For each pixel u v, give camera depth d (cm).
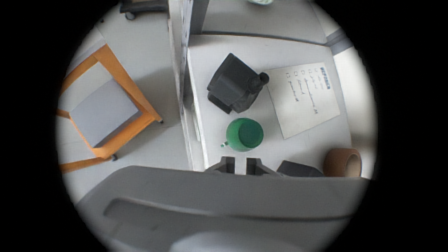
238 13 28.2
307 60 32.4
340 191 7.4
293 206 6.8
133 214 6.7
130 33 105.1
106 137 70.7
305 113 30.5
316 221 6.0
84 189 88.9
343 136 34.1
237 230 5.9
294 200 7.2
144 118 84.4
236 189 8.3
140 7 92.8
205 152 24.9
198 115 25.7
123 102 72.8
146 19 109.1
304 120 30.2
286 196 7.5
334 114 33.3
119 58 101.9
